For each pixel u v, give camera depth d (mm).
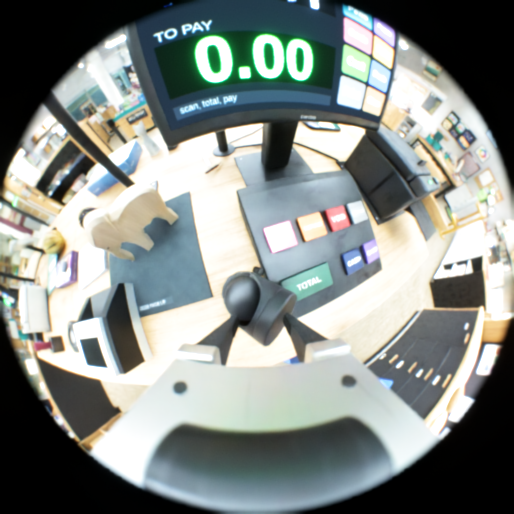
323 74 67
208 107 84
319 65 58
